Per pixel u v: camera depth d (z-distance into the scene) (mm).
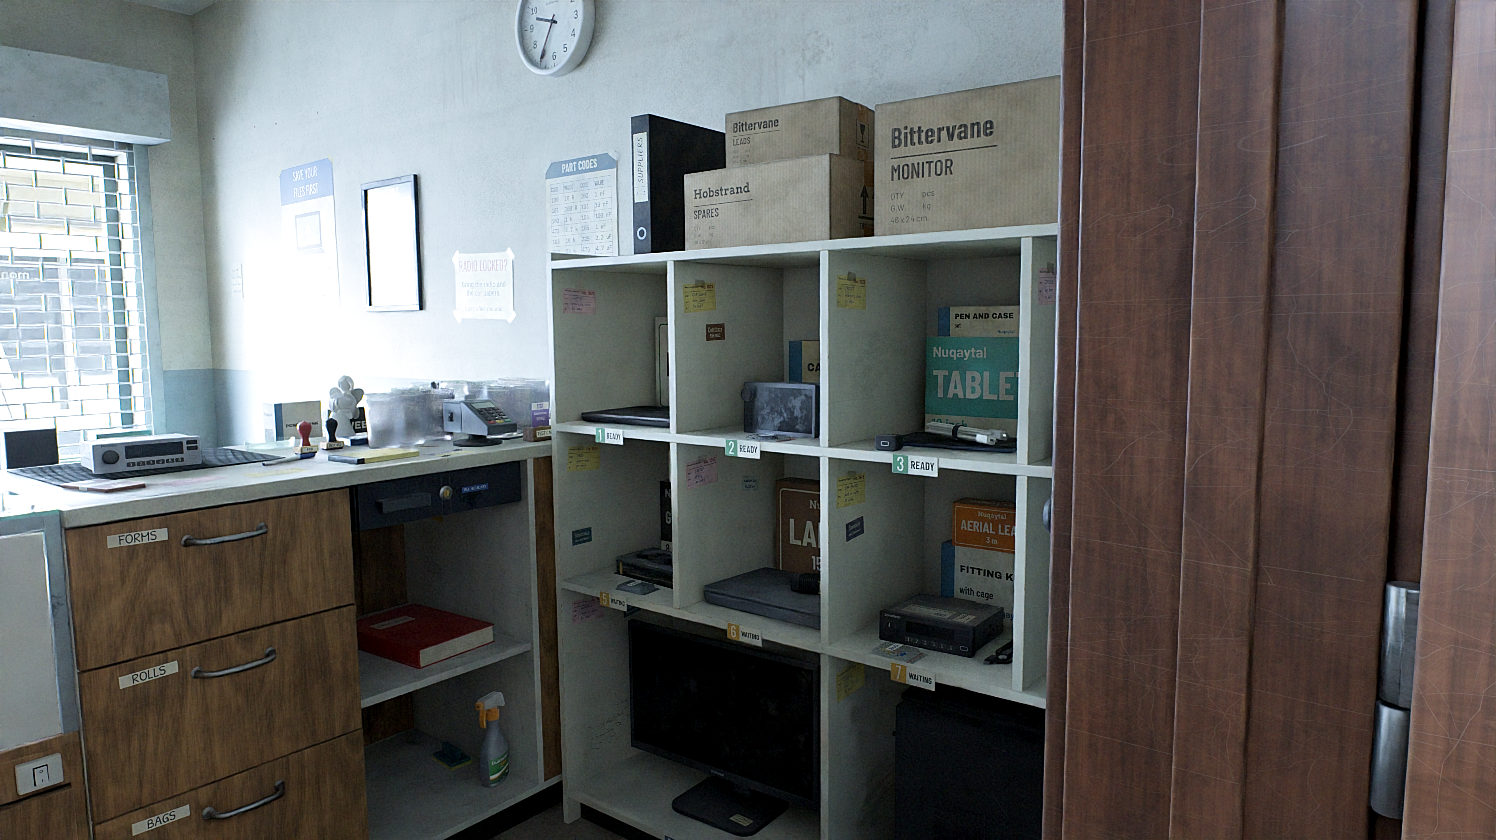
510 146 2851
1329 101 354
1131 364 408
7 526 1404
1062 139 424
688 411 1984
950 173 1584
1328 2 351
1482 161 291
